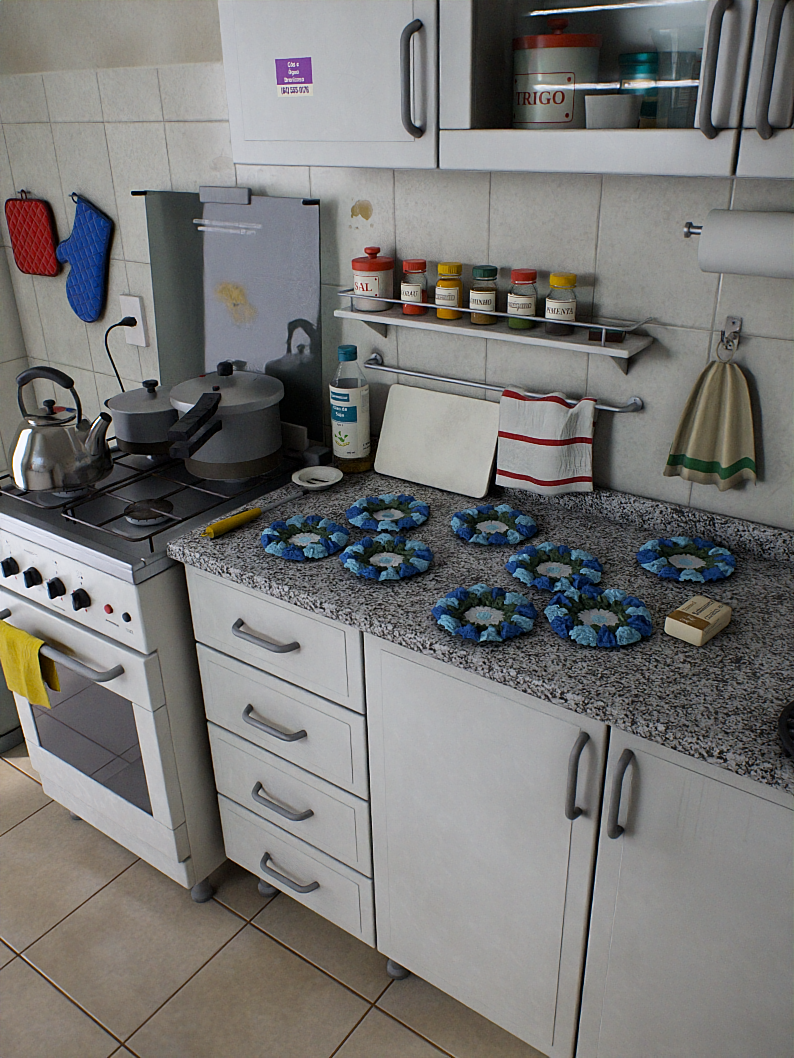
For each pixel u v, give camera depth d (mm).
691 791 1092
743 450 1387
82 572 1605
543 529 1540
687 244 1340
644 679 1140
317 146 1322
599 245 1420
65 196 2161
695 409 1410
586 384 1524
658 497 1522
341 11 1215
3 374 2475
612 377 1491
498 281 1551
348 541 1516
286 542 1497
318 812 1597
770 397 1350
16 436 1721
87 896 1945
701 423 1395
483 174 1493
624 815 1172
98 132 2009
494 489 1697
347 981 1742
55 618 1719
